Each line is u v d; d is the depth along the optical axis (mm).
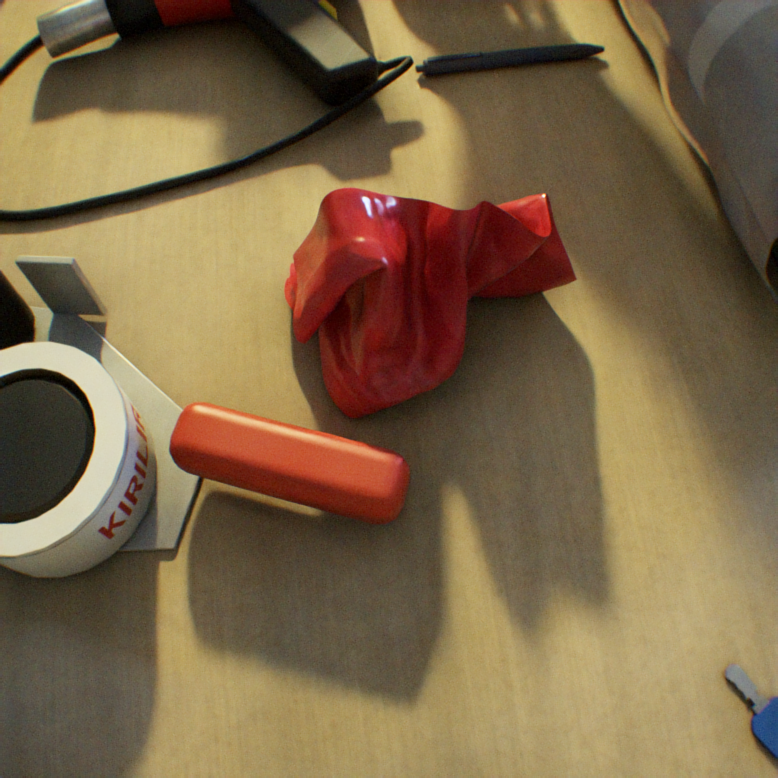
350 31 513
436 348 362
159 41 512
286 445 327
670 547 348
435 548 349
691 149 464
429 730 312
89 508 303
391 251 338
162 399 379
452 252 338
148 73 496
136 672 322
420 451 371
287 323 403
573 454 370
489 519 355
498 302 409
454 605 337
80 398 330
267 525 354
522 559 347
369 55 446
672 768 303
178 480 360
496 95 483
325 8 474
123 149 463
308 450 326
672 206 441
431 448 371
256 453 325
